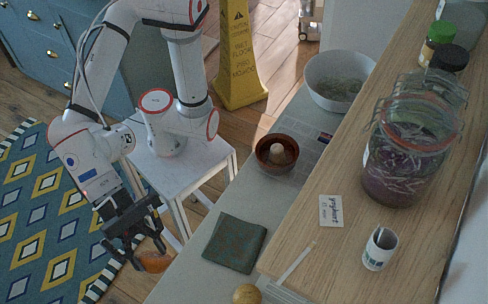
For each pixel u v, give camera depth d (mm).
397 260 542
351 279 529
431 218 577
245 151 2470
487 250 400
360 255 548
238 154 2458
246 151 2469
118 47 999
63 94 2855
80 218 2225
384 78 758
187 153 1459
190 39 1053
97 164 815
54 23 2138
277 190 1260
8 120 2723
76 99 942
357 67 1480
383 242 527
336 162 645
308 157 1332
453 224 570
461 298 415
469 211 563
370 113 706
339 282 527
